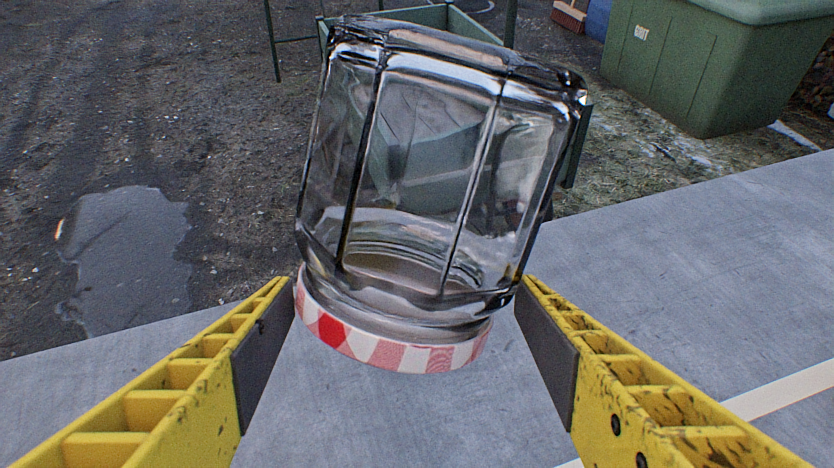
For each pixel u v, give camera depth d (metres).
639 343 0.374
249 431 0.327
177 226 1.705
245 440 0.322
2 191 1.888
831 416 0.326
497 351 0.371
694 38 1.943
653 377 0.086
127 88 2.572
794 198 0.505
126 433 0.067
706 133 2.045
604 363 0.089
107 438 0.066
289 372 0.361
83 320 1.397
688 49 1.985
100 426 0.072
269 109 2.346
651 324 0.387
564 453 0.312
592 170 1.913
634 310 0.398
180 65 2.785
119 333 0.390
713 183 0.526
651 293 0.411
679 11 1.977
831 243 0.453
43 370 0.364
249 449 0.317
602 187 1.828
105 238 1.665
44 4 3.798
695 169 1.908
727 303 0.401
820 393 0.339
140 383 0.081
